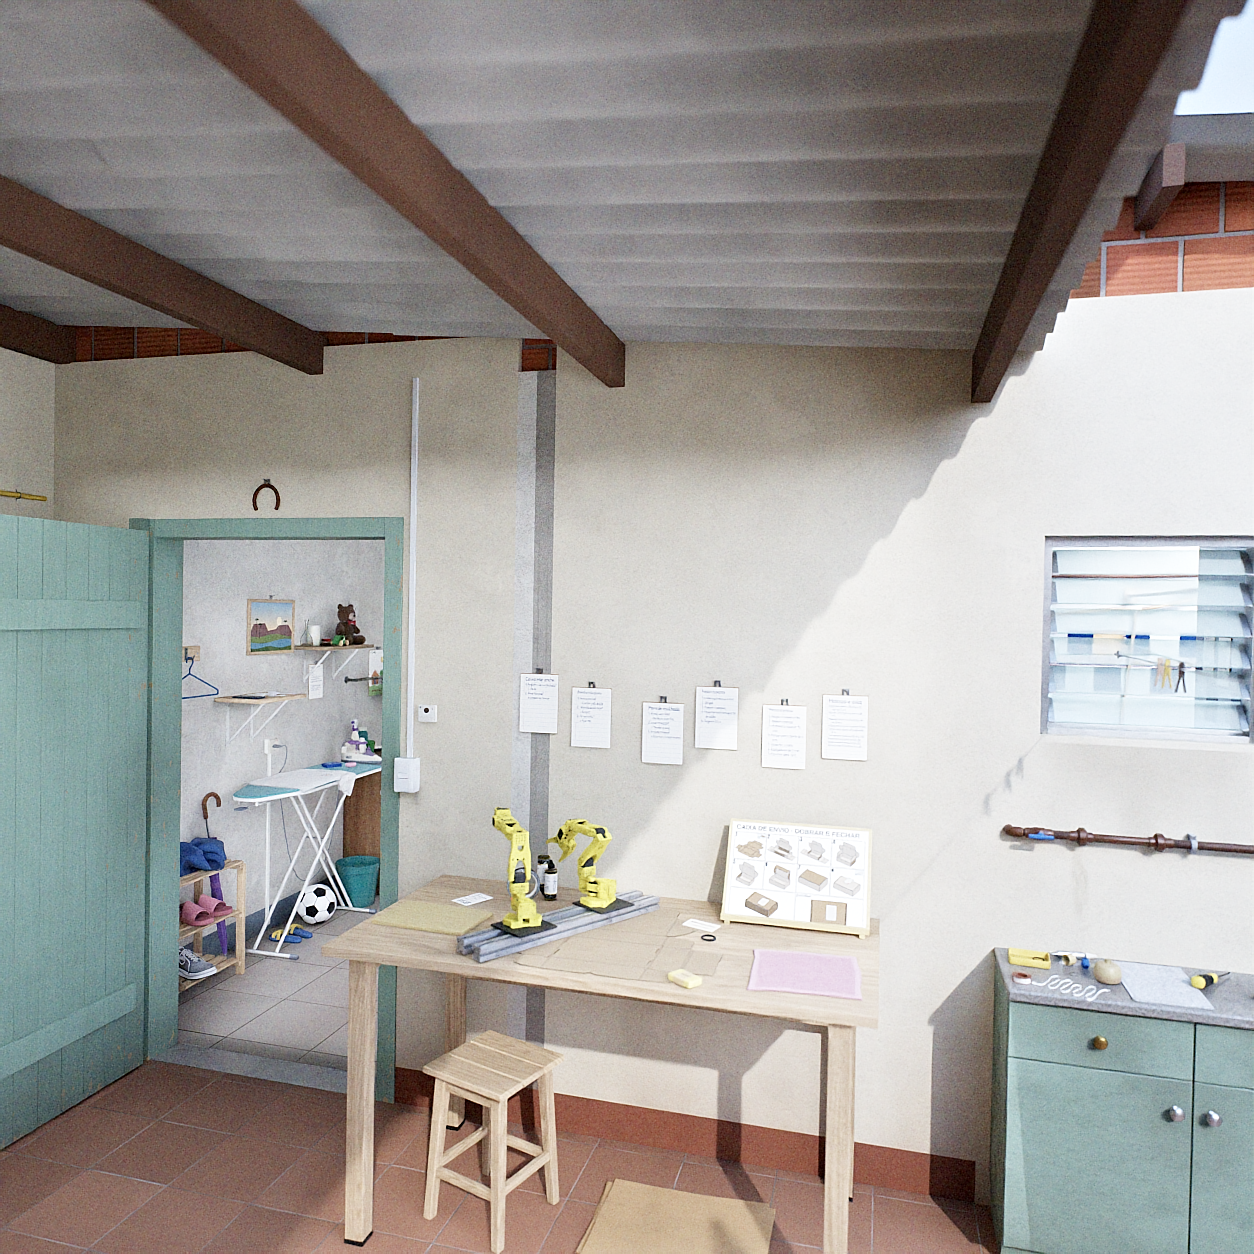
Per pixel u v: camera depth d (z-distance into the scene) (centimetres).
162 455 365.2
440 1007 336.0
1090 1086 249.6
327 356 345.5
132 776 355.1
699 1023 311.1
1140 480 274.7
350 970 264.0
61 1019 324.9
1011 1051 254.7
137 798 357.8
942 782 290.1
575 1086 322.8
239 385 355.6
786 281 240.0
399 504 338.3
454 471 332.5
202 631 464.0
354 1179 264.3
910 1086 293.5
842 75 147.9
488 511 329.2
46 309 347.4
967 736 288.0
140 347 371.1
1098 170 136.8
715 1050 309.8
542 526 324.0
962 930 289.0
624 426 315.8
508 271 217.6
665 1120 314.4
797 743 301.0
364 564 607.2
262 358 352.8
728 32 137.0
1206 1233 242.7
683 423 310.5
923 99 148.4
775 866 291.8
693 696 310.5
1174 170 247.5
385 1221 275.1
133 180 224.2
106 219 250.3
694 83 154.3
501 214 219.8
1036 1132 253.3
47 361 375.1
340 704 583.9
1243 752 268.4
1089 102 122.4
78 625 327.8
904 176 179.4
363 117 156.8
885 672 294.3
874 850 295.7
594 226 216.4
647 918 289.7
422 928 275.5
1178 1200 244.3
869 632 295.4
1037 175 165.1
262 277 282.0
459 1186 271.1
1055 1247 252.3
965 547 287.6
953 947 289.7
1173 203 274.3
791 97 152.5
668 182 191.7
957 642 288.5
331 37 147.4
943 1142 291.1
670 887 313.2
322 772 524.9
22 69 169.9
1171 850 273.5
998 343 224.0
